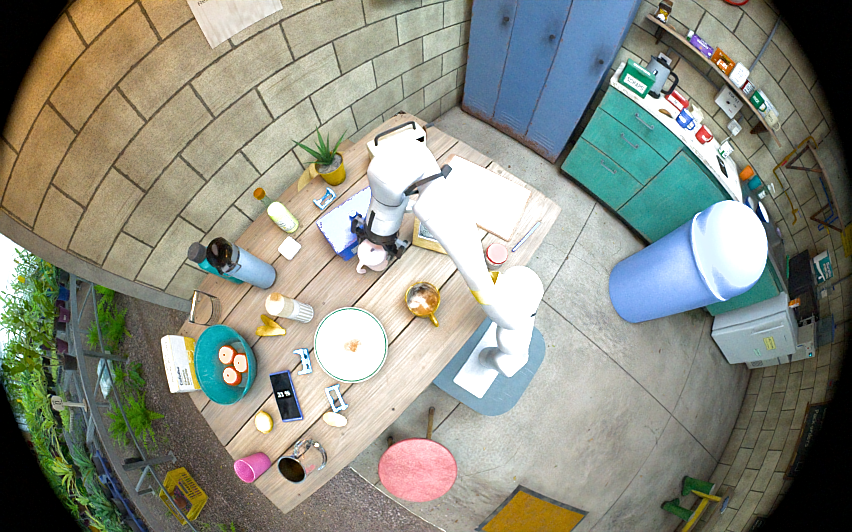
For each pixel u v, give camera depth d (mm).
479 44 1310
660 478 856
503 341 575
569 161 1529
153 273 773
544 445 1114
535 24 956
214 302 708
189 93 526
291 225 752
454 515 979
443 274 726
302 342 666
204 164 764
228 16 427
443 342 660
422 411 1229
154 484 813
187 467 982
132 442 940
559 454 1082
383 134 723
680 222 1096
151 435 975
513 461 1095
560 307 1396
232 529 748
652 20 553
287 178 1211
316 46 794
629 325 1323
